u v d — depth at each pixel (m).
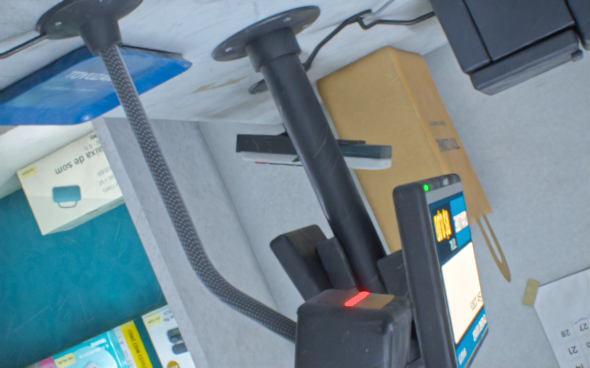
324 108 1.575
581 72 1.468
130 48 0.806
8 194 1.717
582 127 1.470
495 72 1.070
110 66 0.679
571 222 1.479
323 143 0.940
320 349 0.612
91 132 1.518
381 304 0.629
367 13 1.056
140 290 1.657
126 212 1.659
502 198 1.505
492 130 1.505
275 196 1.601
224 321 1.390
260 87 1.197
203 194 1.520
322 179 0.938
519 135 1.495
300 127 0.942
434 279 0.806
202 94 1.122
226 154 1.621
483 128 1.509
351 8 1.022
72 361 1.417
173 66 0.914
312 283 0.901
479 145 1.511
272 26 0.932
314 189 0.949
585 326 1.476
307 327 0.615
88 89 0.879
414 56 1.440
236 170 1.617
